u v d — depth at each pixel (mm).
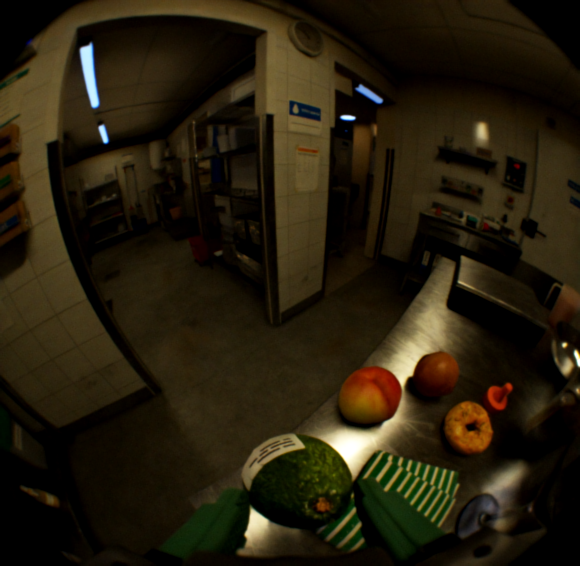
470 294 383
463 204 1597
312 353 1428
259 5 372
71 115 896
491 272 440
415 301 469
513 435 140
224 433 910
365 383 220
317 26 607
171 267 2577
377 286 2163
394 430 218
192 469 695
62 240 467
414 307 449
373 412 199
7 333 277
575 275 675
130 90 1156
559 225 743
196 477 660
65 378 569
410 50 770
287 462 83
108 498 355
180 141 2976
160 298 1966
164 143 3499
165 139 3693
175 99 1921
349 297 1998
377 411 199
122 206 3728
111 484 444
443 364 226
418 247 2200
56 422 491
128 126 2331
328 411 255
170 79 1284
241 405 1074
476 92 854
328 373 1279
